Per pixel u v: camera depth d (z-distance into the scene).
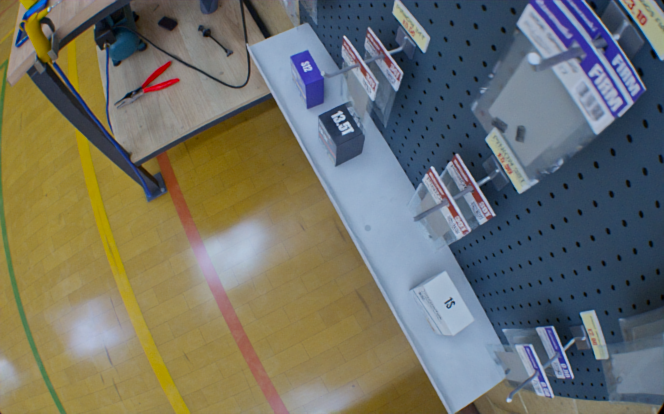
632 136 0.204
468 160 0.450
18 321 1.150
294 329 1.217
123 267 1.248
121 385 1.133
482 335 0.592
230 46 1.207
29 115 1.412
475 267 0.566
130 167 1.108
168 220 1.300
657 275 0.209
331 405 1.153
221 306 1.228
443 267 0.621
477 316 0.601
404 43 0.443
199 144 1.378
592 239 0.294
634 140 0.203
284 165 1.363
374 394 1.165
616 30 0.167
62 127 1.392
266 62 0.716
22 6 0.552
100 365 1.146
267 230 1.300
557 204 0.327
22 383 1.063
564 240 0.337
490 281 0.537
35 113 1.414
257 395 1.154
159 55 1.197
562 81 0.181
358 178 0.658
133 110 1.139
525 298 0.457
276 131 1.397
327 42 0.702
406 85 0.505
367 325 1.226
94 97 1.430
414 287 0.605
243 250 1.280
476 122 0.397
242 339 1.201
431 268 0.621
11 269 1.211
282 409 1.143
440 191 0.404
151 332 1.194
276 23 1.101
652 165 0.191
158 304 1.221
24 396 1.044
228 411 1.134
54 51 0.512
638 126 0.193
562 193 0.314
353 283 1.261
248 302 1.235
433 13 0.366
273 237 1.295
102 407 1.098
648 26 0.130
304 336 1.212
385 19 0.463
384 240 0.631
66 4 0.531
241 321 1.218
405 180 0.659
